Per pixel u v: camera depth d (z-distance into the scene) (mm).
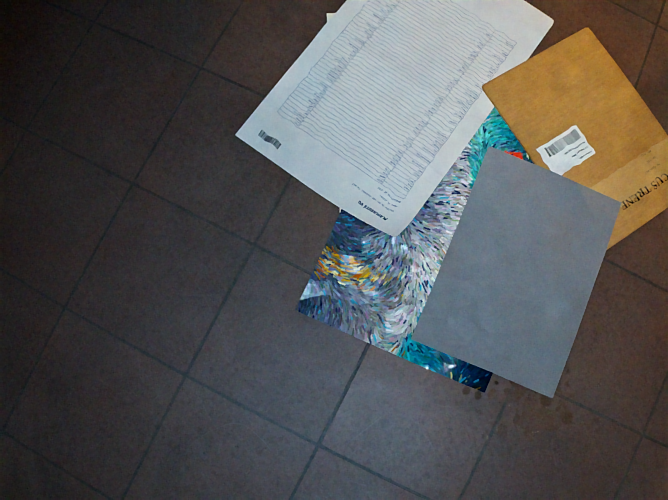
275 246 1075
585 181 1084
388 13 1156
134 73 1143
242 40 1151
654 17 1152
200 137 1115
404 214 1078
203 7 1167
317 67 1137
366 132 1110
